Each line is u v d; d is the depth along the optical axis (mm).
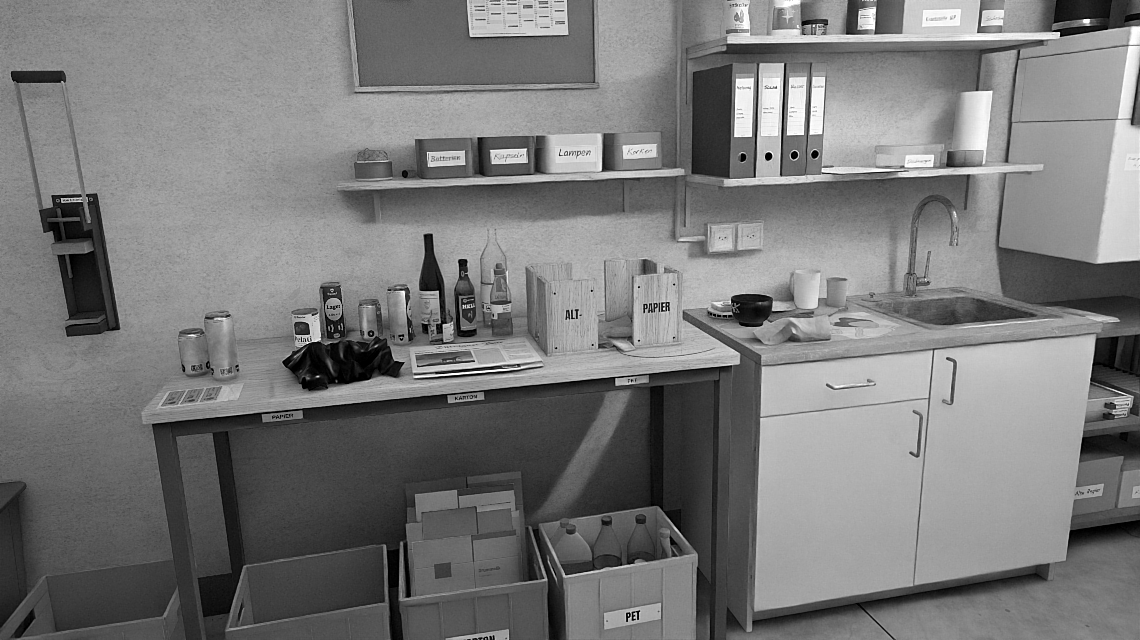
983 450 2290
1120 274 2956
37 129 2055
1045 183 2562
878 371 2147
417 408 1861
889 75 2562
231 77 2128
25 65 2018
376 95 2221
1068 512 2417
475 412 2504
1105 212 2367
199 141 2146
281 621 1927
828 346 2106
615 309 2314
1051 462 2357
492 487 2313
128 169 2123
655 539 2470
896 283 2748
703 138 2364
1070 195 2474
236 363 1911
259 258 2250
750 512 2204
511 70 2277
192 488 2357
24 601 2054
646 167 2261
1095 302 2844
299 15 2131
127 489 2315
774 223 2590
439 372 1870
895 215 2685
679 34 2357
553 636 2302
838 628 2303
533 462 2590
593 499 2672
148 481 2323
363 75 2191
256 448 2372
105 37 2042
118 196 2133
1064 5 2498
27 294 2138
